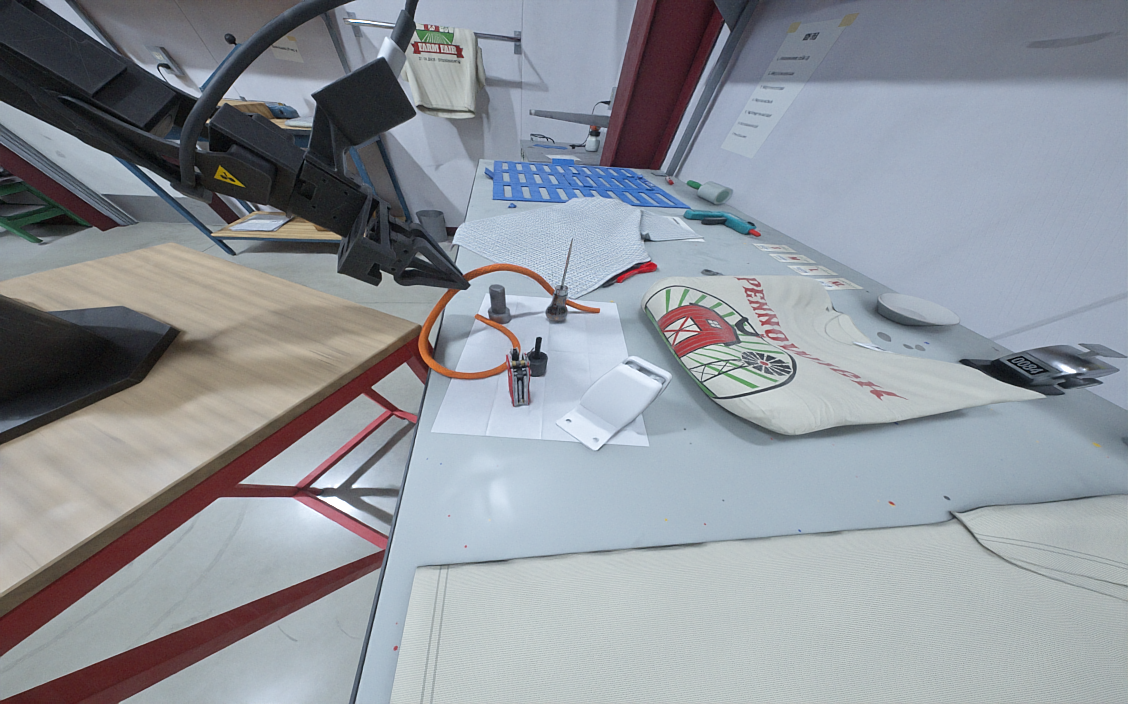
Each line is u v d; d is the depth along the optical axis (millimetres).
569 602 161
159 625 687
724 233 656
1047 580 185
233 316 277
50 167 1874
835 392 216
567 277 444
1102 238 334
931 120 462
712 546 187
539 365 263
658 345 340
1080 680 151
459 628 150
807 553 188
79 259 1852
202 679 632
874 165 535
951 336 398
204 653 268
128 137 123
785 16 684
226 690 623
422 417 246
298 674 646
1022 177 384
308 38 1442
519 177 929
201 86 1457
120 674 208
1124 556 189
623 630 154
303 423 226
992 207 408
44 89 108
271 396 213
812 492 220
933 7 454
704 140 974
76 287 294
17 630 140
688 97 1022
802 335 336
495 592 163
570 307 386
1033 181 376
